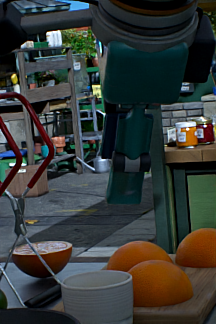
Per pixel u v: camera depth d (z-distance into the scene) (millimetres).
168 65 578
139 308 864
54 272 1080
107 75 586
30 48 8514
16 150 933
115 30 572
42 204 7660
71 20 588
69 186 8599
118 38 570
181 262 1017
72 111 9340
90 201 7578
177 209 2975
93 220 6677
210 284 927
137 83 587
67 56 9256
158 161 2892
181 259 1017
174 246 2982
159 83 588
